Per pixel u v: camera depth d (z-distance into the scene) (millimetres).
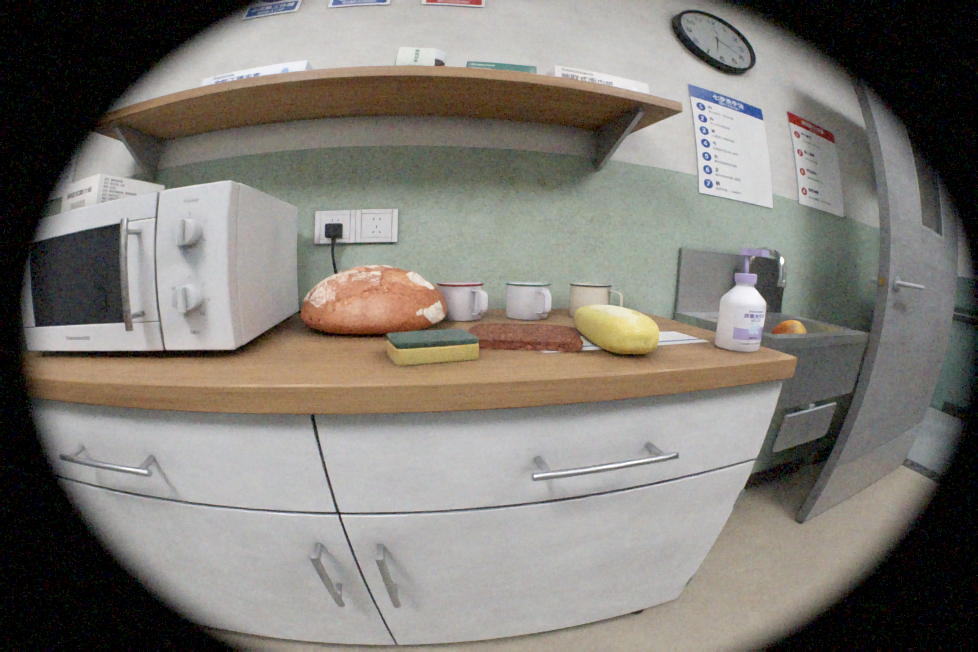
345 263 836
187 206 383
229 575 430
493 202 866
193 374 376
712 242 1005
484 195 858
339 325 573
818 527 962
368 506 439
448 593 514
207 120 591
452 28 712
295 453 403
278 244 620
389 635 533
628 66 824
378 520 448
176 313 414
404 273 654
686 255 984
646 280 991
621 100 638
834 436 1425
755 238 1034
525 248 908
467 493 461
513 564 517
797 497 1188
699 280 1011
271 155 730
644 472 511
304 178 764
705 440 521
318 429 402
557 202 894
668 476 525
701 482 548
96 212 342
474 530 480
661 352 536
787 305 1126
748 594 728
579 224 918
